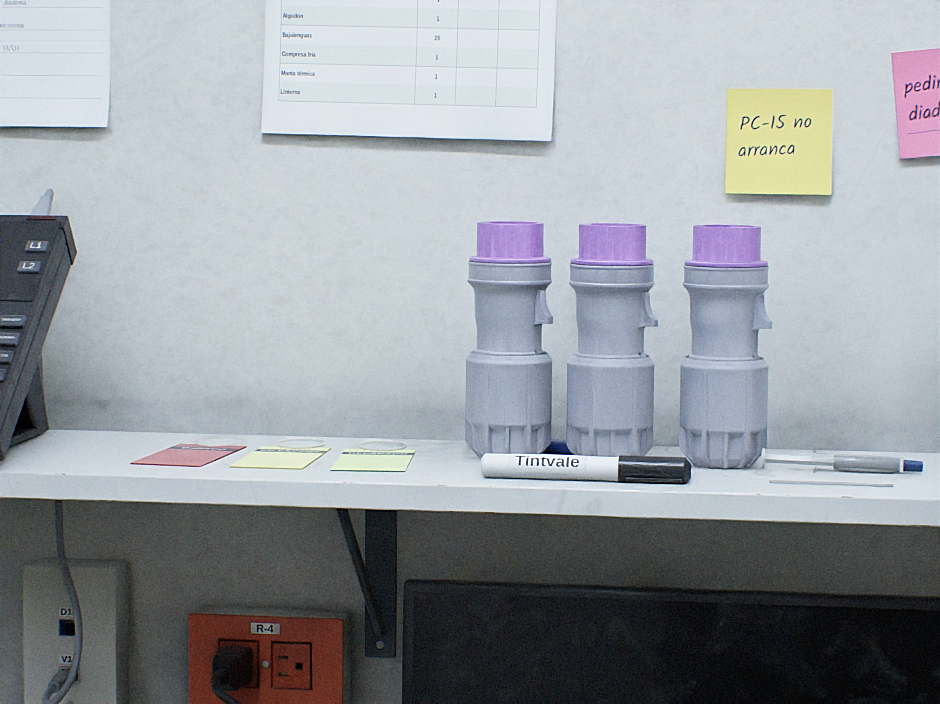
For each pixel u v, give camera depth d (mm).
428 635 1673
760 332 1769
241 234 1815
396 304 1804
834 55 1743
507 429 1655
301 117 1794
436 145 1788
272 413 1825
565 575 1806
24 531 1861
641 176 1770
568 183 1778
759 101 1752
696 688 1649
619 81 1765
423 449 1727
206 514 1839
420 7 1779
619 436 1643
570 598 1659
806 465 1664
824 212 1754
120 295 1832
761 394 1639
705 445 1633
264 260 1814
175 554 1846
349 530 1680
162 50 1810
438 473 1614
